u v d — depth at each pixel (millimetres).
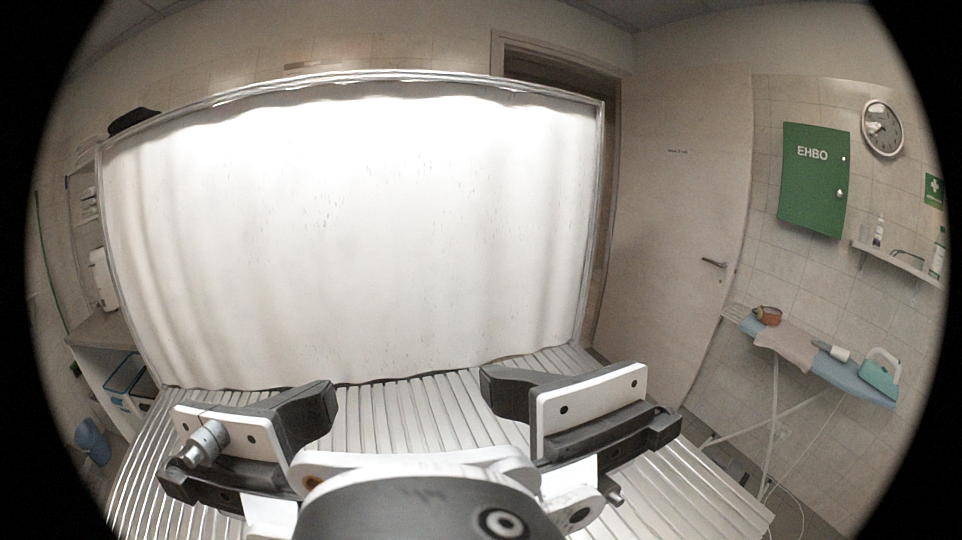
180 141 335
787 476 559
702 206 1191
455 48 1146
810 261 697
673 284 1429
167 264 392
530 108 643
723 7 714
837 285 546
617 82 1600
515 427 607
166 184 347
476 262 715
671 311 1447
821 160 511
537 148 682
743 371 1048
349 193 564
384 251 626
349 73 447
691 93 1082
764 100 769
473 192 657
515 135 659
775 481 616
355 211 580
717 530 229
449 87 558
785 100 654
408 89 534
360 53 996
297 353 604
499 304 798
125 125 375
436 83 548
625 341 1829
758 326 803
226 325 504
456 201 649
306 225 545
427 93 550
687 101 1123
